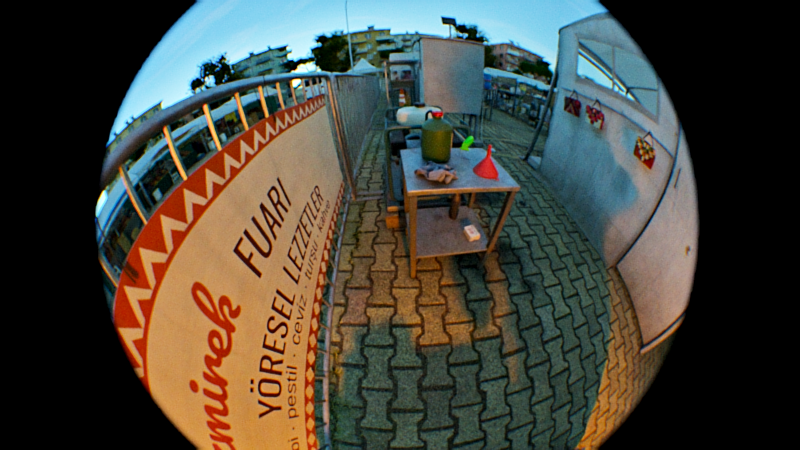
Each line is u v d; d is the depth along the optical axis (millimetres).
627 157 594
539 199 1544
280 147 479
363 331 866
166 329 79
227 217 273
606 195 929
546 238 1196
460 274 1077
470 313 893
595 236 1092
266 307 357
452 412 531
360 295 1018
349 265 1169
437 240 1000
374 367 728
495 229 831
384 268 1143
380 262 1177
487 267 1087
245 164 326
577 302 784
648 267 422
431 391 625
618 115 535
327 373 589
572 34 473
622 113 444
